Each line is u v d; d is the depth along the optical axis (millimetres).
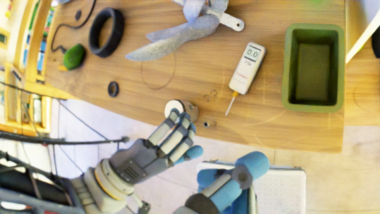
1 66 713
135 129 1306
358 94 734
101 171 178
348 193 1010
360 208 970
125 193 192
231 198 93
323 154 1097
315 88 324
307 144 308
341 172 1052
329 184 1044
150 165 208
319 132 310
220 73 359
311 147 306
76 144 785
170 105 304
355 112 719
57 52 475
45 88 489
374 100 719
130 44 410
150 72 382
